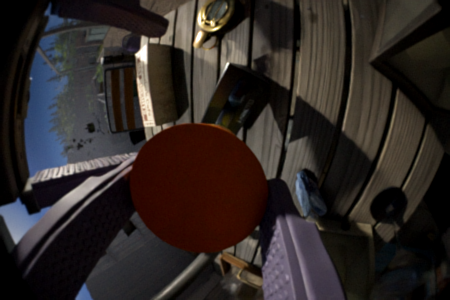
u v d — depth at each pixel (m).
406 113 0.091
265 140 0.222
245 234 0.063
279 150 0.215
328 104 0.154
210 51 0.214
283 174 0.226
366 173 0.149
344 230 0.167
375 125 0.125
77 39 1.847
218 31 0.174
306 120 0.178
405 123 0.096
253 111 0.216
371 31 0.080
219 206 0.060
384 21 0.051
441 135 0.052
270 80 0.184
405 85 0.072
